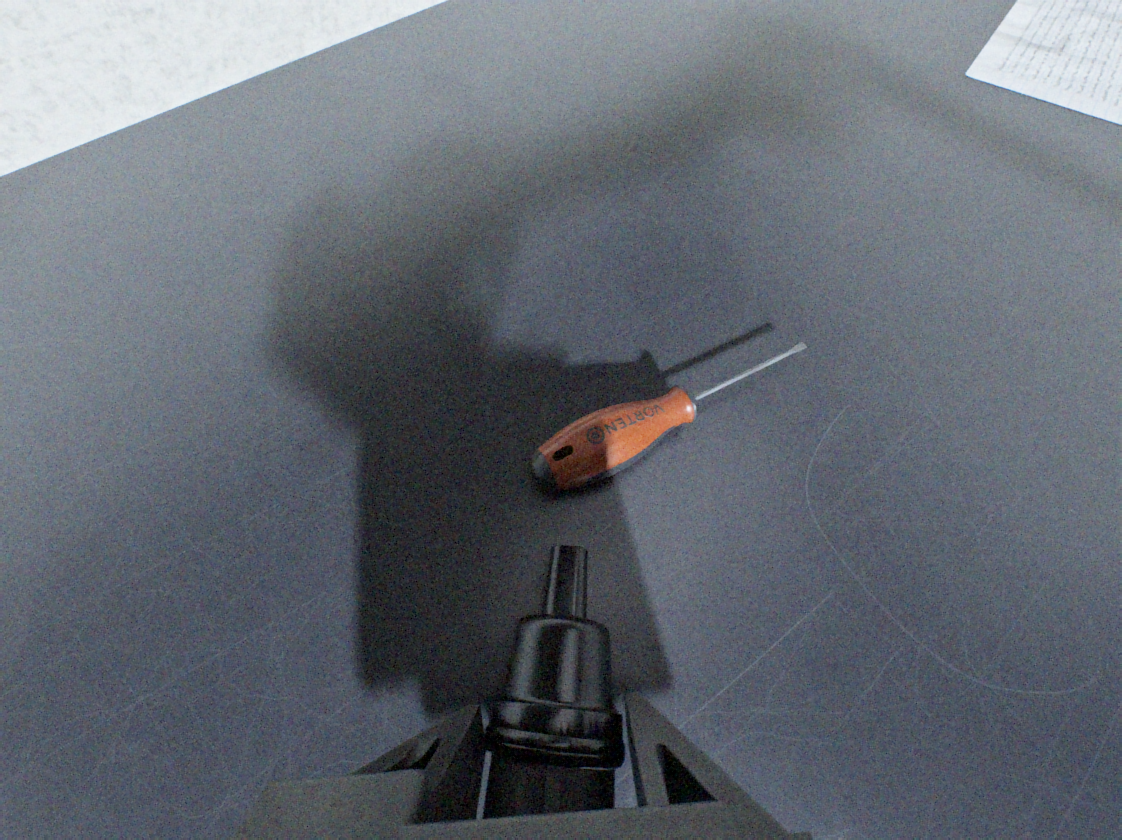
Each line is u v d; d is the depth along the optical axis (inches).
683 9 14.93
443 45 13.62
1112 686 5.63
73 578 6.17
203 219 9.75
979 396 7.68
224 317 8.42
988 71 13.01
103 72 14.70
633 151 11.05
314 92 12.28
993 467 7.05
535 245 9.42
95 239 9.42
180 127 11.43
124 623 5.91
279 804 2.90
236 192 10.20
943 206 10.11
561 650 4.59
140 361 7.93
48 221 9.69
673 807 2.65
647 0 15.25
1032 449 7.21
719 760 5.24
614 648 5.80
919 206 10.11
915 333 8.34
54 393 7.60
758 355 8.07
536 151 11.03
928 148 11.19
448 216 9.84
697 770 3.76
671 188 10.36
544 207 10.01
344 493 6.78
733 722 5.42
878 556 6.38
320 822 2.76
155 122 11.53
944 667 5.72
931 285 8.93
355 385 7.71
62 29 13.55
